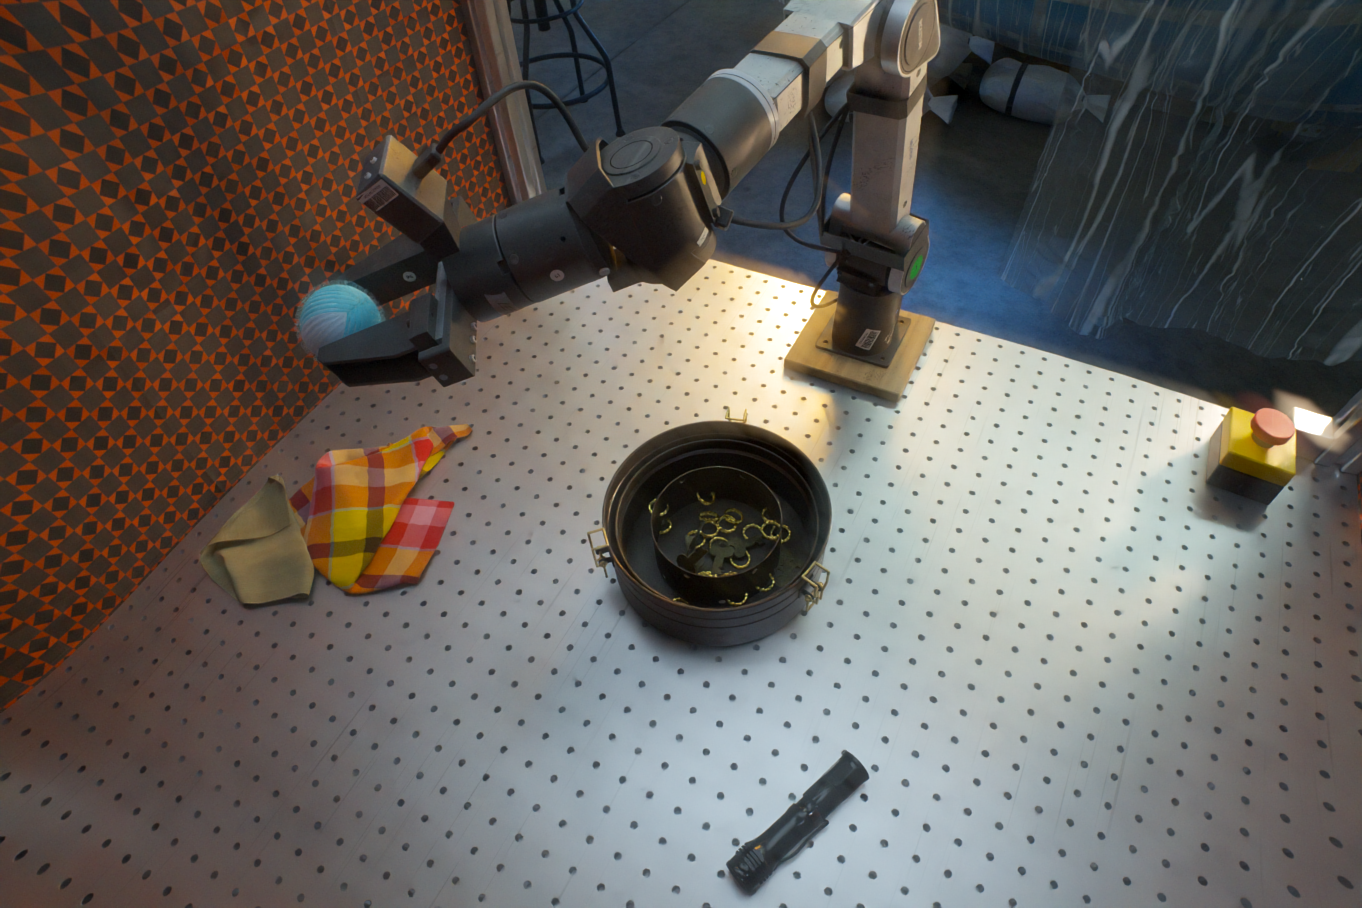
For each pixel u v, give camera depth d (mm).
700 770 613
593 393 887
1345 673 628
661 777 611
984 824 575
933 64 2772
